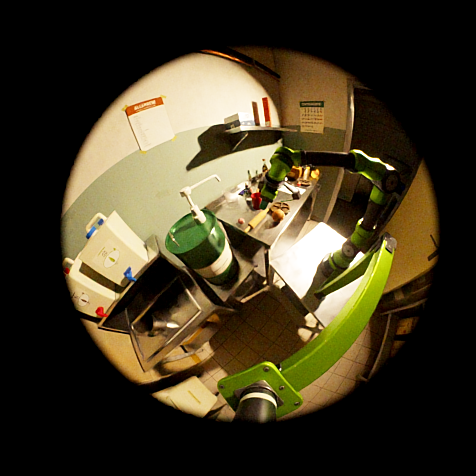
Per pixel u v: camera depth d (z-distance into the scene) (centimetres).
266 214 69.6
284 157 21.0
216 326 77.5
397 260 48.1
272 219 65.6
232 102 48.4
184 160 52.9
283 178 28.6
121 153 22.3
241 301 102.6
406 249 38.6
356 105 66.4
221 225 95.0
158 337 31.9
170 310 44.2
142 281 55.5
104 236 19.2
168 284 54.6
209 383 43.4
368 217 23.0
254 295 114.3
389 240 9.4
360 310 6.1
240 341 80.2
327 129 73.5
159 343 29.5
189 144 49.5
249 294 115.9
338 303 37.5
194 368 55.1
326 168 109.4
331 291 28.2
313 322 81.2
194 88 25.9
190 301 46.8
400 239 50.0
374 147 104.5
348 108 39.2
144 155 33.1
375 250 11.2
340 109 46.0
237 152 79.9
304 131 92.4
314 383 32.8
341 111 47.1
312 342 6.8
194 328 38.7
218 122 53.2
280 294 97.8
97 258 17.0
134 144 25.5
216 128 55.3
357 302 6.8
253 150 91.6
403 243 44.4
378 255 9.2
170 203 58.7
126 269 27.5
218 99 40.8
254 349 72.9
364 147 123.8
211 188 78.8
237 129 47.3
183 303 47.4
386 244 9.3
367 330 50.7
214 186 80.1
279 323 88.8
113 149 17.7
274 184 29.4
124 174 28.9
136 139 24.8
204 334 71.8
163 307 45.2
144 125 23.3
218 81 29.7
